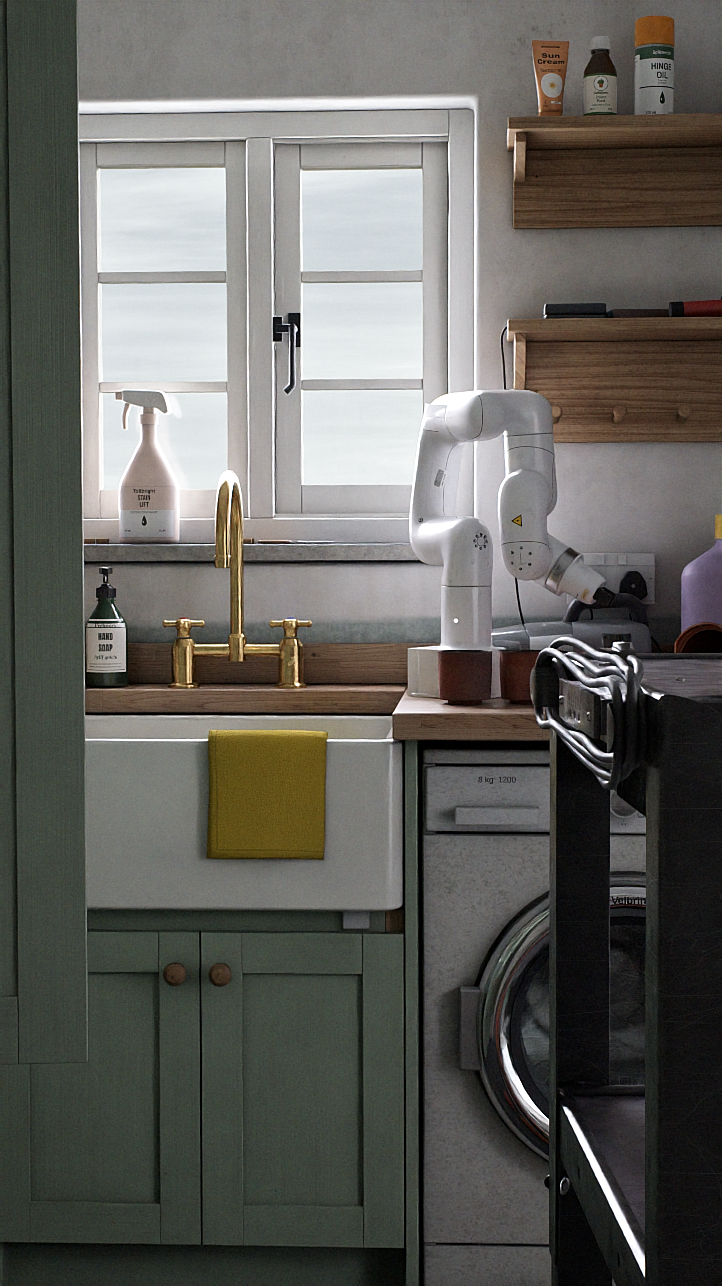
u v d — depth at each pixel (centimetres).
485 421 336.3
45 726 235.1
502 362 362.5
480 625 337.2
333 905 312.1
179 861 313.2
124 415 375.8
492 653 336.0
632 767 140.0
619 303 364.8
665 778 132.1
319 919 316.4
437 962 317.4
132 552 370.4
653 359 363.1
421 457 347.6
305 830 311.1
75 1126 318.8
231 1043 316.0
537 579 344.0
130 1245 324.5
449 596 337.6
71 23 231.7
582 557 344.8
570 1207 190.9
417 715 308.0
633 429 363.8
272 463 378.3
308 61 366.1
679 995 132.7
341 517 378.8
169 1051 316.6
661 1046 133.0
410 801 312.7
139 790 313.0
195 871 313.1
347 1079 316.0
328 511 380.5
